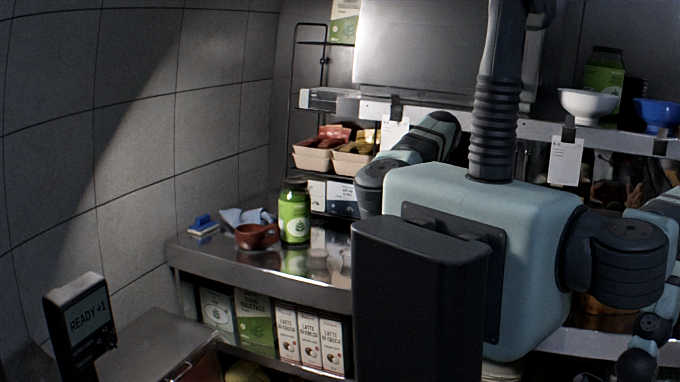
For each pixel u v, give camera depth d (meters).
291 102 1.979
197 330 1.243
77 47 0.831
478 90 0.787
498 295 0.750
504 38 0.763
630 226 0.783
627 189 2.071
